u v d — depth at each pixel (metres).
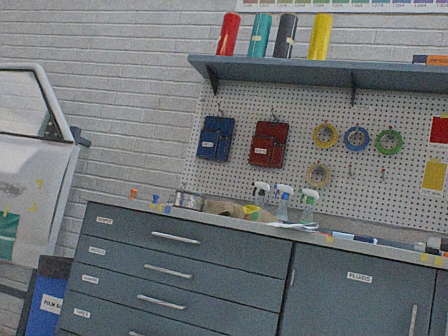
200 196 1.942
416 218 2.188
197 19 2.861
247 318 1.638
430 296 1.452
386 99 2.349
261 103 2.581
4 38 3.413
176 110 2.781
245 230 1.694
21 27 3.375
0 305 2.936
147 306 1.779
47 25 3.289
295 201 2.404
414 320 1.418
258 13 2.539
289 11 2.648
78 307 1.882
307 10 2.610
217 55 2.569
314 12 2.600
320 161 2.401
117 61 3.009
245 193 2.507
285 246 1.643
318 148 2.418
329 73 2.315
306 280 1.592
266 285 1.638
